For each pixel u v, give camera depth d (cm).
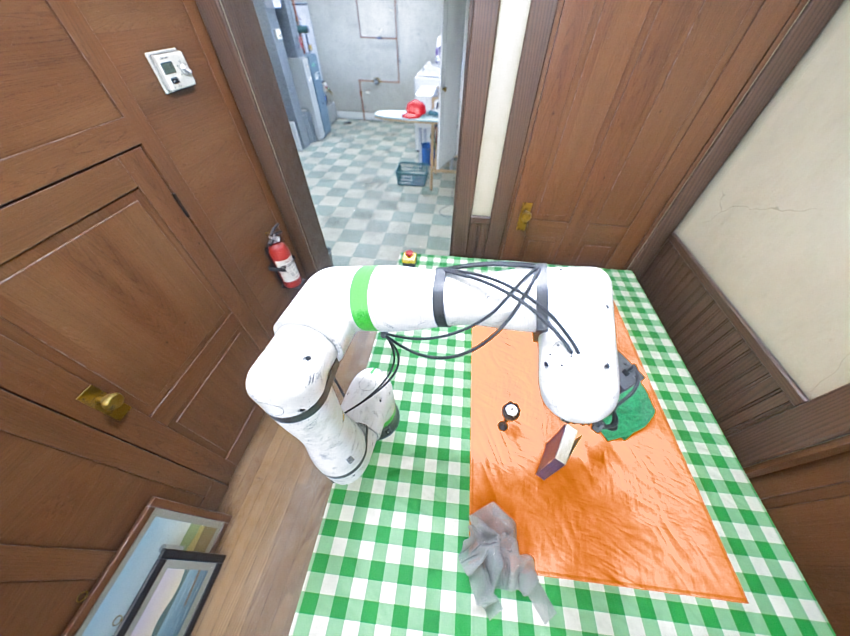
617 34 100.0
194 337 119.5
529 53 104.4
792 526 93.4
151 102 94.3
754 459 99.2
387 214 329.1
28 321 71.8
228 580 124.2
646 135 120.5
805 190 93.8
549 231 157.7
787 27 94.1
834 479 84.5
